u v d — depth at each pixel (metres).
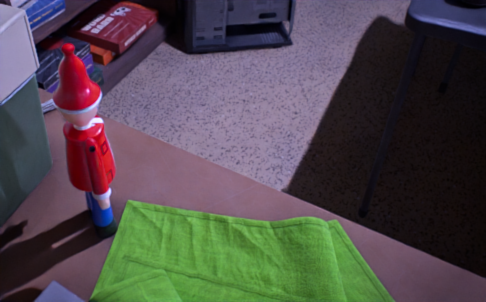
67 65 0.363
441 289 0.422
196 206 0.496
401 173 1.682
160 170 0.533
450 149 1.756
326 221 0.477
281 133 1.846
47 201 0.508
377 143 1.790
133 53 2.114
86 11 2.215
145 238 0.468
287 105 1.962
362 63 2.148
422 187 1.634
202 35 2.216
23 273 0.447
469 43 1.064
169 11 2.318
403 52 2.197
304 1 2.560
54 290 0.434
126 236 0.471
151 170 0.534
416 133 1.821
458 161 1.713
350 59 2.173
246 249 0.455
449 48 2.207
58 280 0.441
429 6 1.123
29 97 0.464
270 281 0.431
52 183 0.525
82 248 0.465
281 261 0.444
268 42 2.240
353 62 2.156
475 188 1.623
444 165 1.701
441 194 1.610
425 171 1.685
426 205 1.580
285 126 1.873
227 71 2.141
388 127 1.320
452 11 1.103
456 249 1.459
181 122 1.911
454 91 1.988
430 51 2.196
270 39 2.258
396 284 0.427
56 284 0.438
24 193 0.501
